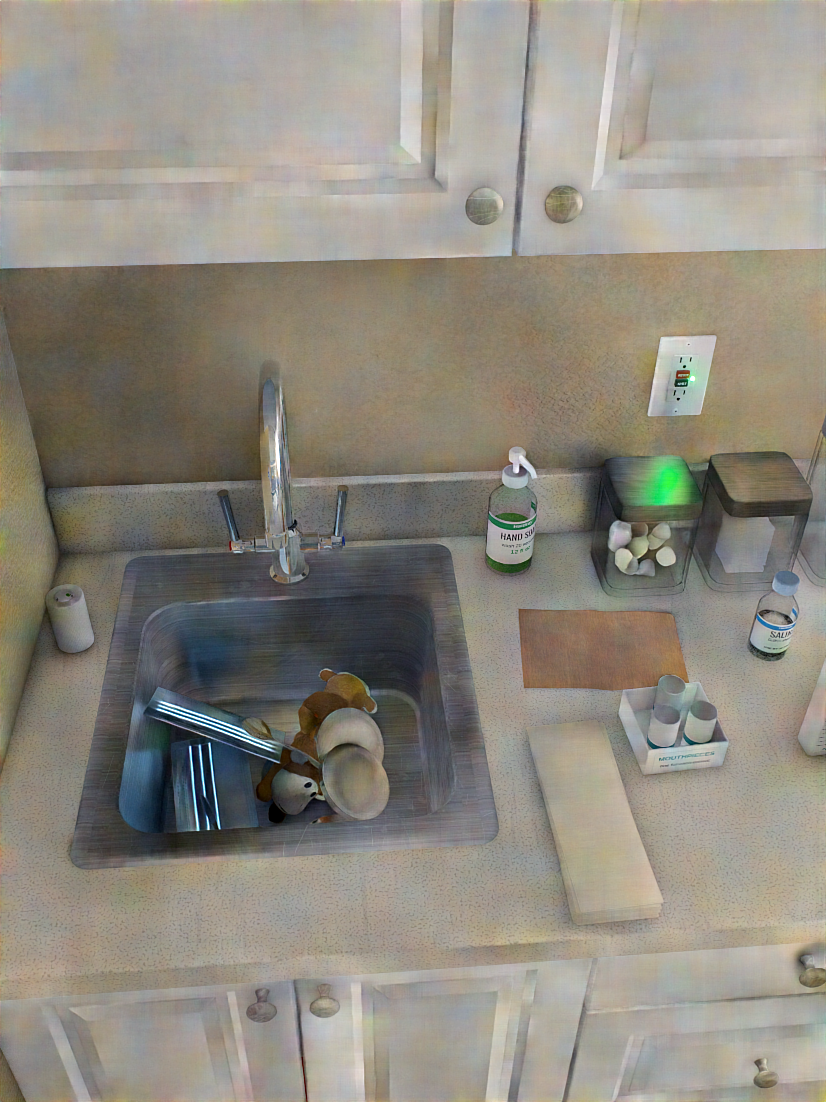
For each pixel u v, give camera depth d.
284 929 1.034
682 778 1.181
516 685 1.287
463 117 0.845
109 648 1.328
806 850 1.110
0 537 1.218
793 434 1.467
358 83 0.823
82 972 0.997
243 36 0.796
